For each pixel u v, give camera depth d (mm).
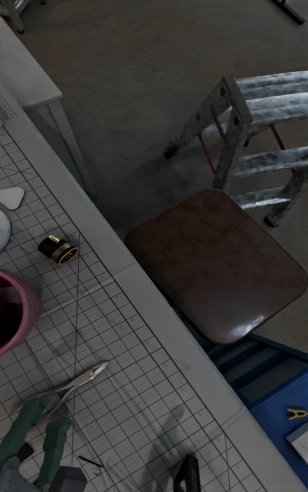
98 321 434
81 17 1812
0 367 408
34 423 327
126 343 429
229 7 1933
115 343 428
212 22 1884
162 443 397
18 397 399
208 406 414
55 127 846
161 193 1518
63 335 425
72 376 411
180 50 1797
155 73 1733
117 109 1642
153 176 1542
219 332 654
